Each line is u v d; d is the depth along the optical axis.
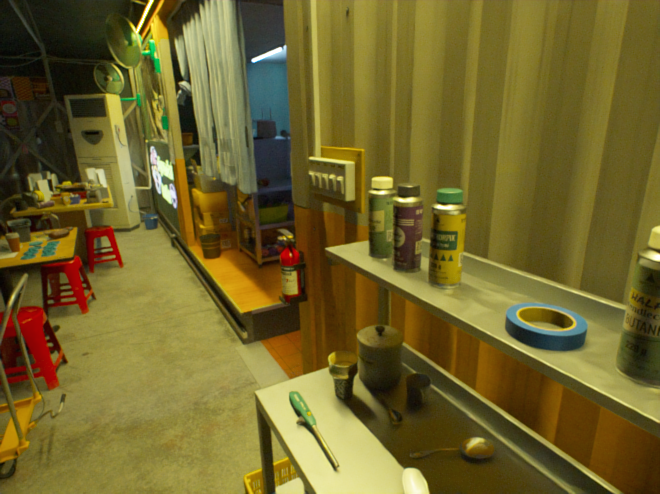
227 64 2.737
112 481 1.909
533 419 0.934
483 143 0.884
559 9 0.737
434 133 1.047
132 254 5.291
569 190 0.774
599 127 0.685
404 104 1.083
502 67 0.815
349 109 1.319
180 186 4.426
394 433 0.967
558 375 0.559
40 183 4.659
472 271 0.897
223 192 4.302
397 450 0.917
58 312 3.680
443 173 1.052
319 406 1.065
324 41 1.430
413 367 1.201
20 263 2.573
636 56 0.617
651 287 0.495
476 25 0.866
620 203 0.669
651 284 0.494
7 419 2.340
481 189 0.909
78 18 5.123
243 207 4.127
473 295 0.797
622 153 0.654
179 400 2.454
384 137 1.242
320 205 1.626
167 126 4.401
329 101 1.481
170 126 4.363
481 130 0.883
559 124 0.771
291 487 1.251
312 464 0.886
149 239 5.970
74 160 7.625
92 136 5.984
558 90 0.762
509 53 0.798
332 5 1.370
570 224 0.774
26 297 4.031
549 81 0.774
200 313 3.578
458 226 0.798
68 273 3.538
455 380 1.056
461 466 0.871
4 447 1.986
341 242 1.587
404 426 0.988
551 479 0.834
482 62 0.853
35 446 2.135
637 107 0.626
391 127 1.189
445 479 0.841
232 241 4.444
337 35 1.374
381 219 0.994
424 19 0.989
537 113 0.799
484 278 0.871
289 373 2.685
